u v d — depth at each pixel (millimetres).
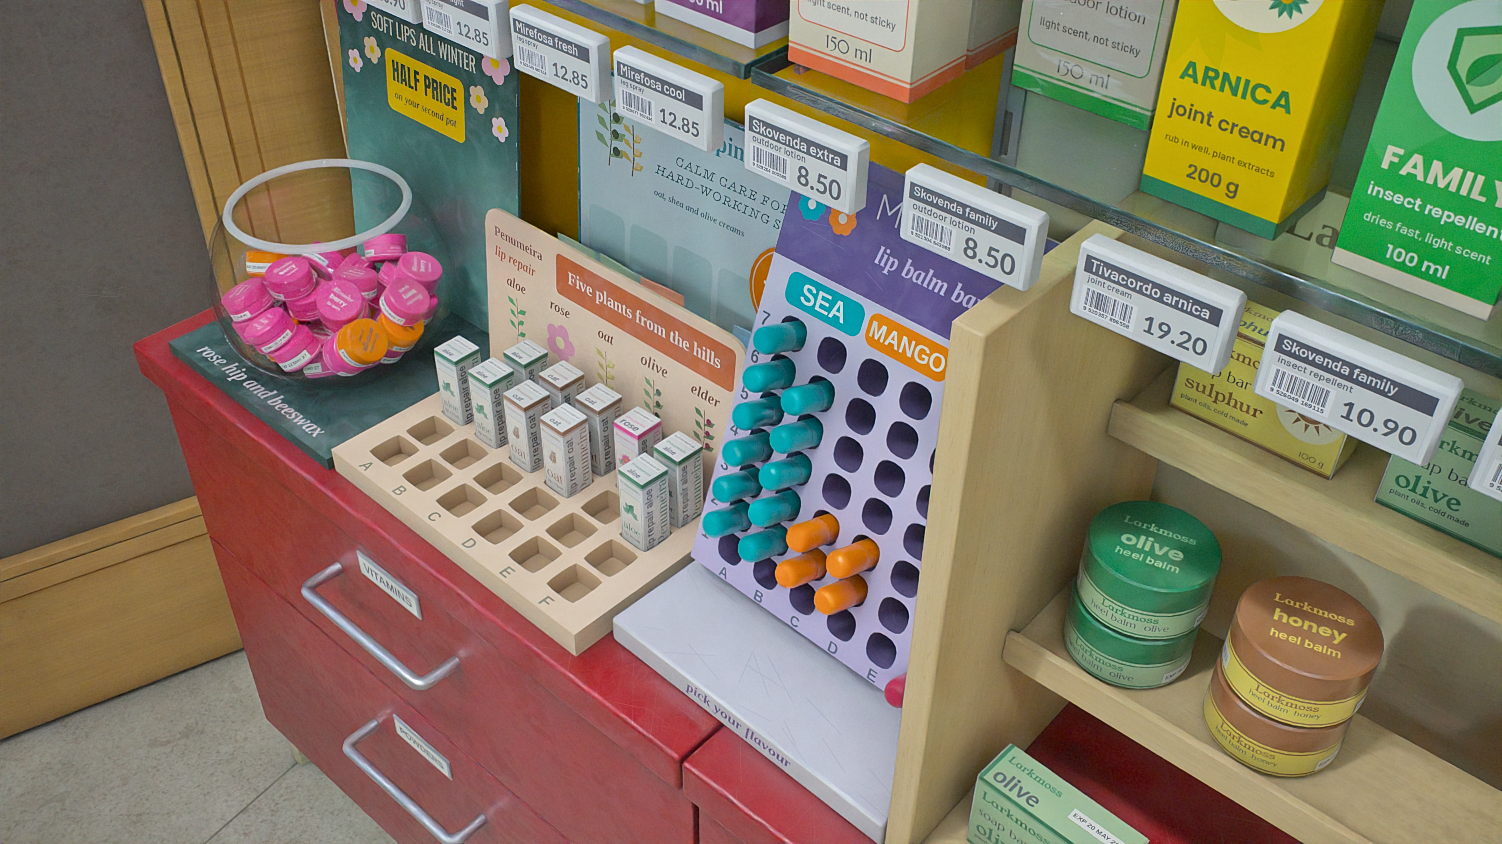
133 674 1710
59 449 1512
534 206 1256
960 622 700
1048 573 776
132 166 1387
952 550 652
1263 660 666
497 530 1052
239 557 1369
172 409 1297
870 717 893
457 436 1112
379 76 1207
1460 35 443
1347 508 670
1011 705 832
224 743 1670
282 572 1300
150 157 1391
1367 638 673
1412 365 476
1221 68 503
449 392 1113
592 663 954
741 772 883
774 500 904
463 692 1130
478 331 1246
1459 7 439
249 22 1354
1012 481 670
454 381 1099
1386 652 853
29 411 1469
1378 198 486
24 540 1549
